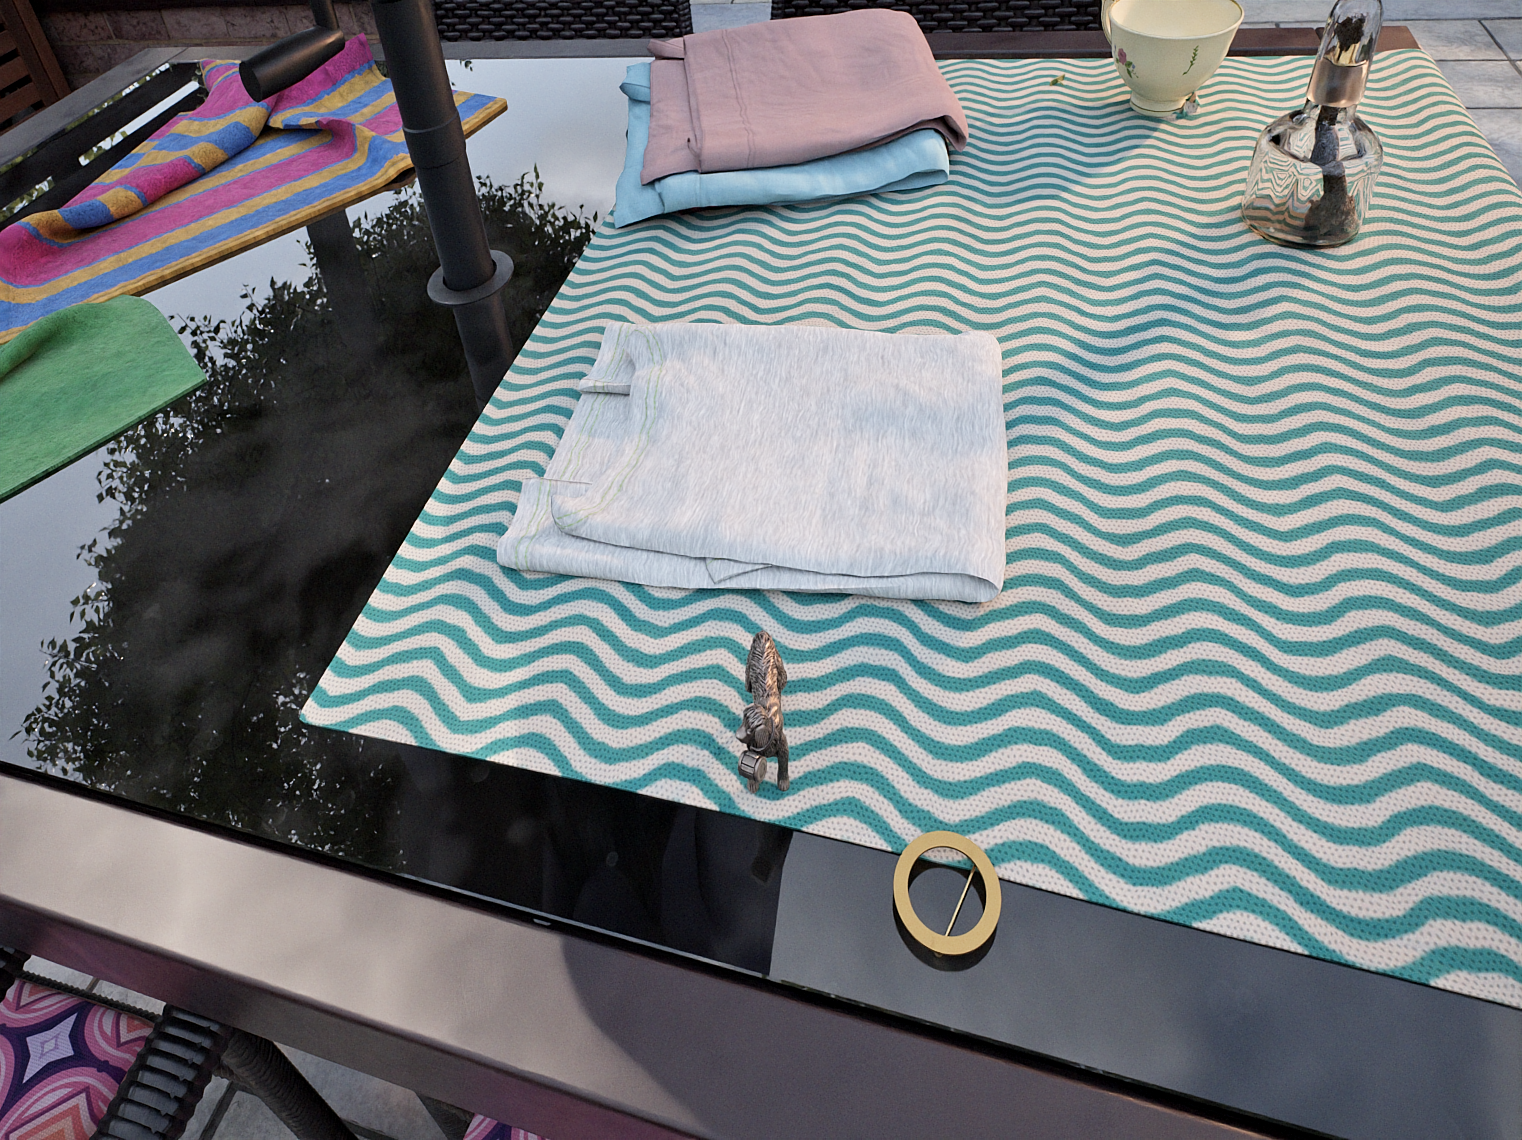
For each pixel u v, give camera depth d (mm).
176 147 866
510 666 421
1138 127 702
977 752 364
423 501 1765
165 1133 402
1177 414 482
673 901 1084
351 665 433
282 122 876
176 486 1890
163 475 602
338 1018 327
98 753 1450
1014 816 345
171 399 604
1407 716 353
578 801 1195
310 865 366
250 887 363
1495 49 2511
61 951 388
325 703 419
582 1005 318
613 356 568
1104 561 421
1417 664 367
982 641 400
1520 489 421
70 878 375
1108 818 340
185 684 1525
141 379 624
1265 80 731
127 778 417
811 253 634
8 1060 623
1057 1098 283
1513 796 328
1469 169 602
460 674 421
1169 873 324
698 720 390
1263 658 378
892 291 591
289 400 1336
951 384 490
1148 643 389
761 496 460
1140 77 685
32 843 388
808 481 465
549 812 1193
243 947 346
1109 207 629
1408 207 585
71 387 627
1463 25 2635
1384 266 547
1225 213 607
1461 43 2560
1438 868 314
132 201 794
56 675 1573
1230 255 574
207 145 844
